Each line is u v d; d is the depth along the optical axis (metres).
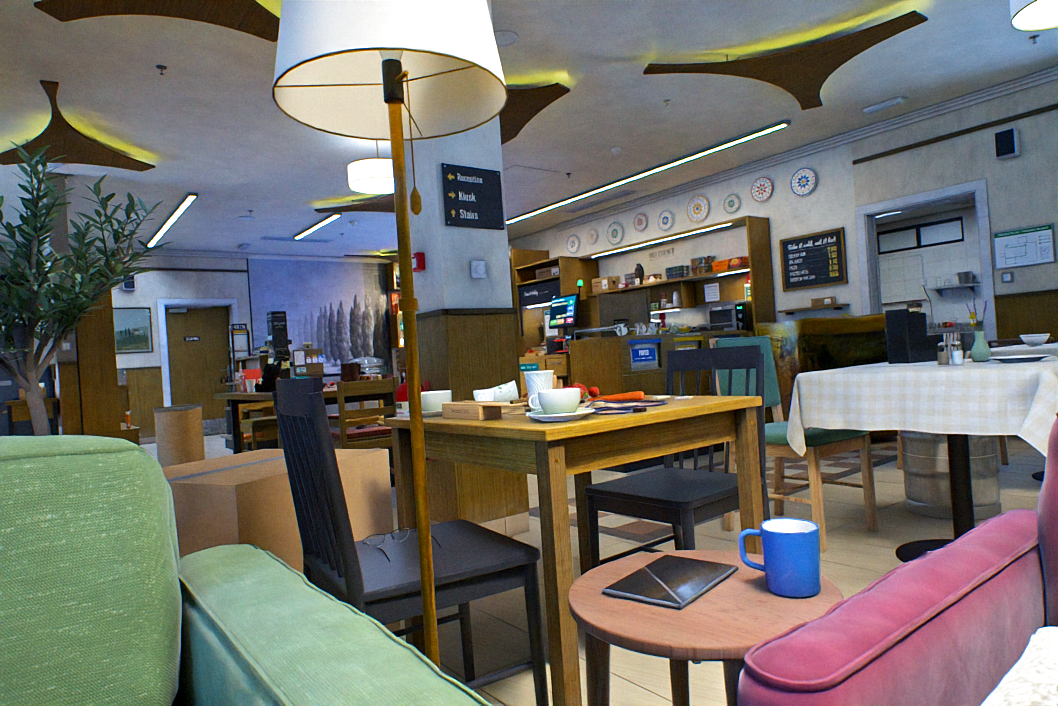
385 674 0.607
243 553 1.035
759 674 0.602
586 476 2.346
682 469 2.352
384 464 2.219
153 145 5.659
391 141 1.099
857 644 0.639
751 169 7.558
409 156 3.370
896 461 4.568
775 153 7.204
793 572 0.939
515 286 10.096
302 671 0.620
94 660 0.794
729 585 1.011
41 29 3.725
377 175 5.555
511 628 2.189
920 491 3.183
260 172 6.614
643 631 0.868
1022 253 5.579
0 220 1.332
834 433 2.841
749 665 0.617
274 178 6.847
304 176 6.850
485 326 3.295
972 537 0.910
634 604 0.962
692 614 0.912
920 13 4.095
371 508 2.149
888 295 9.736
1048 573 0.855
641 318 5.742
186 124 5.247
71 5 3.350
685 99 5.451
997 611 0.789
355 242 10.587
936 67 5.148
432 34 0.944
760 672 0.602
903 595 0.729
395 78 1.091
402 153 1.100
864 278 6.628
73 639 0.787
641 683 1.769
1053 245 5.410
